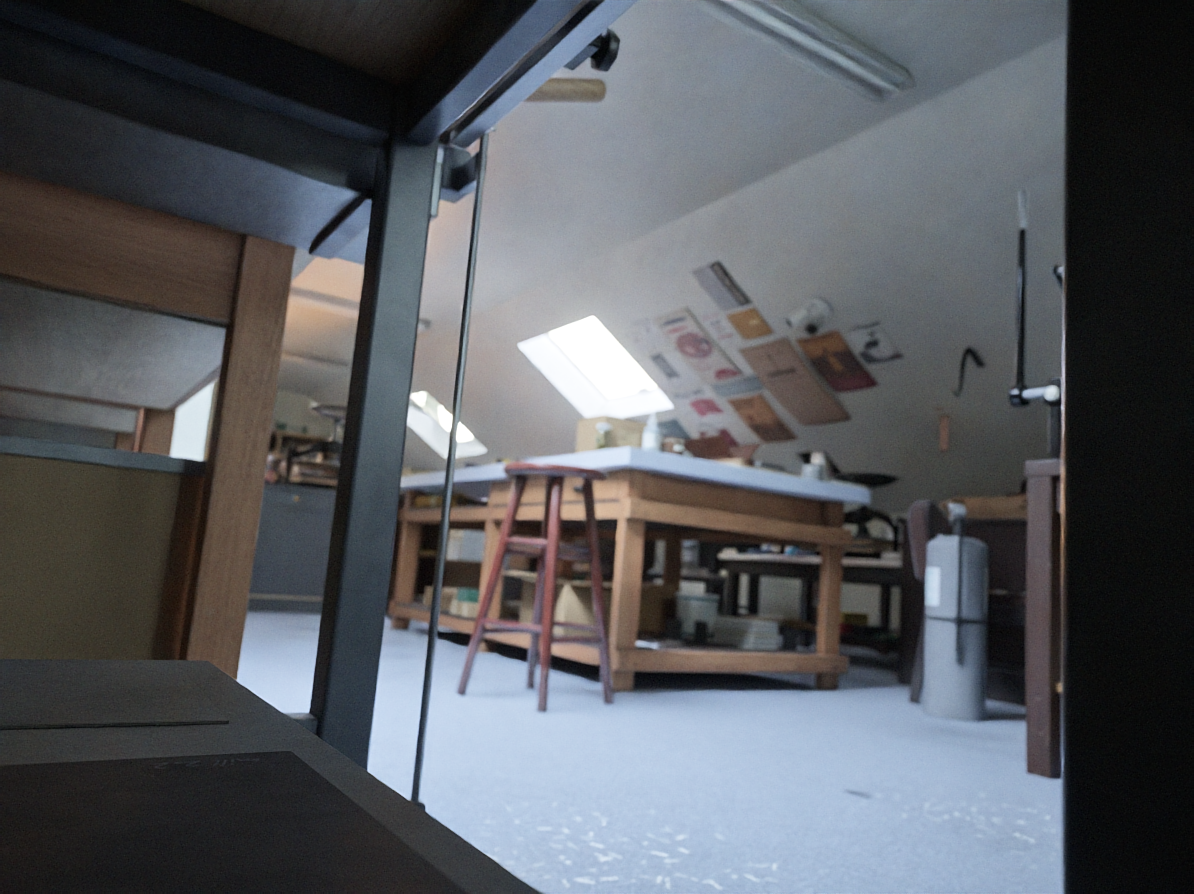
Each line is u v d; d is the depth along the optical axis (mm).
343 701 798
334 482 5915
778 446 6550
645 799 1538
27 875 224
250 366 1149
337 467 6010
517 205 5223
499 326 7534
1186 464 224
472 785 1536
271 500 5204
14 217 1036
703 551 6772
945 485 5794
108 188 961
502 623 2531
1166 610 223
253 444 1143
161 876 230
